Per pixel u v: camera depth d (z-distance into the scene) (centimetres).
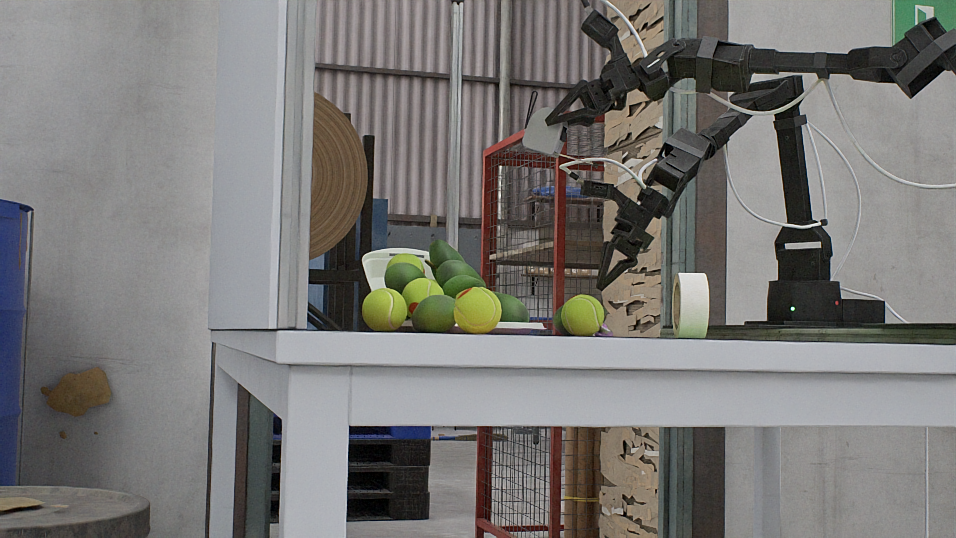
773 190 276.0
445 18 1103.4
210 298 213.7
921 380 91.1
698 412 86.4
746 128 275.0
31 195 231.6
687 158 187.6
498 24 1119.9
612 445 346.9
